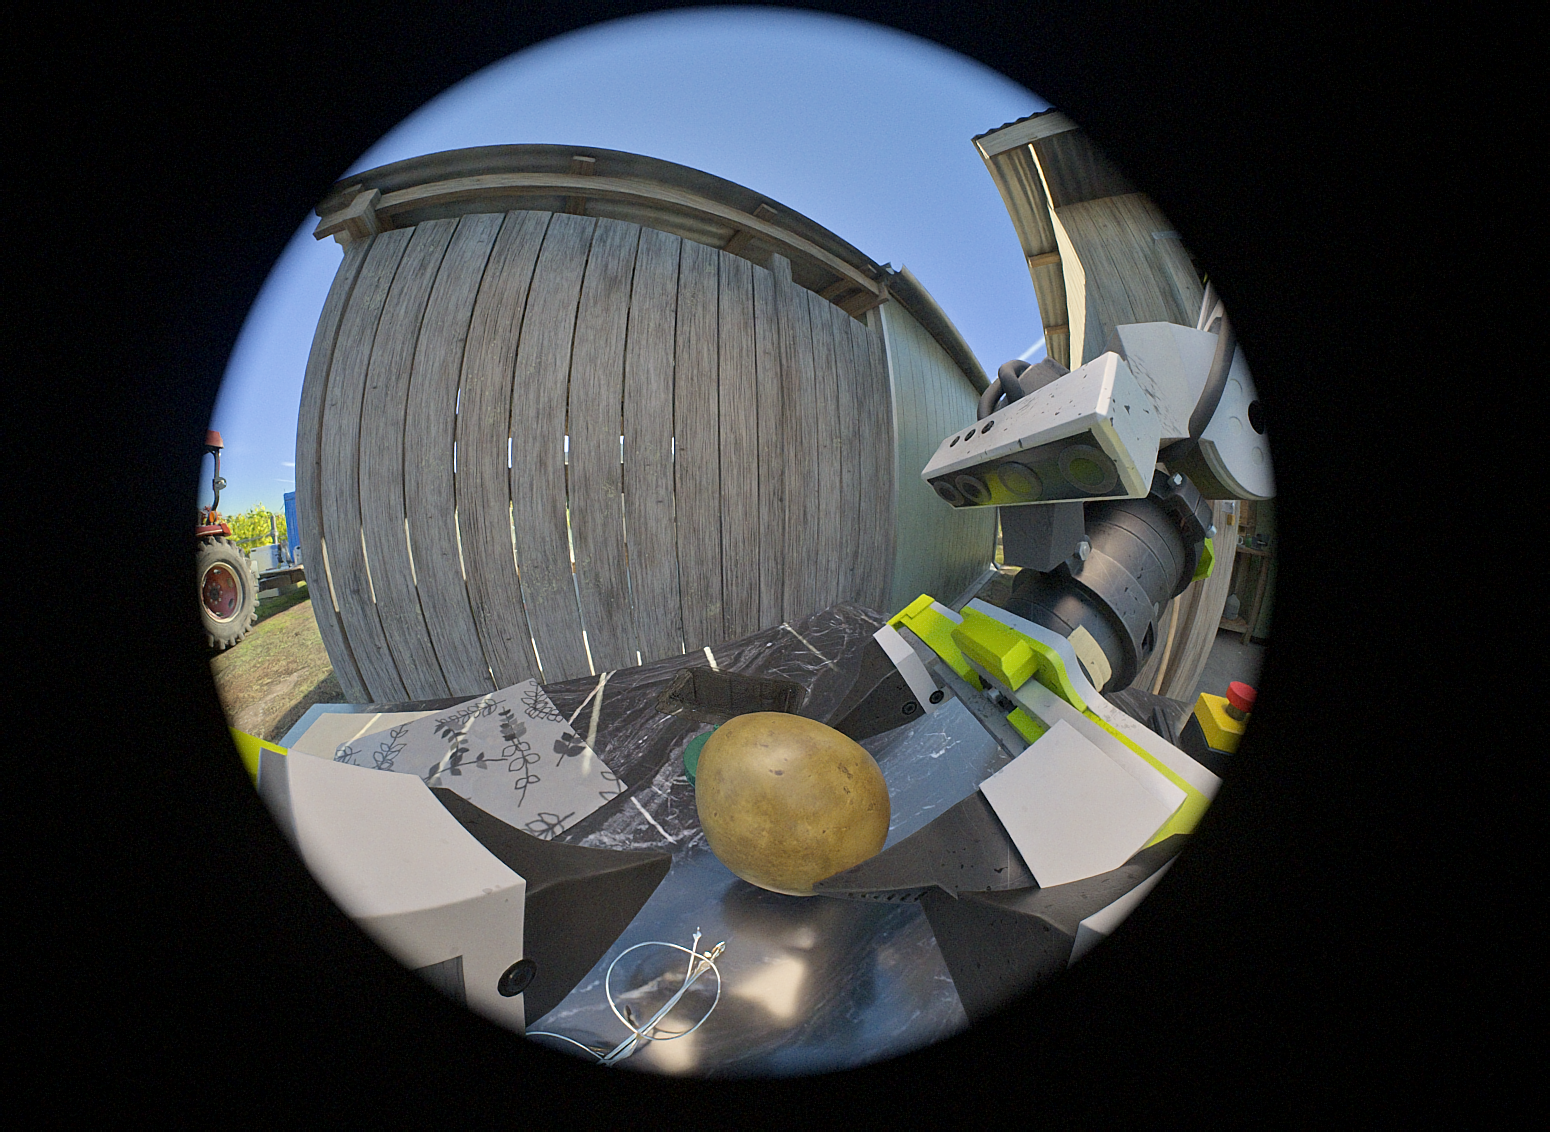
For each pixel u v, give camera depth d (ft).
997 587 8.617
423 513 1.444
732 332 2.638
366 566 1.161
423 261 0.869
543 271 1.547
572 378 1.943
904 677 0.361
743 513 3.013
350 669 0.984
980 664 0.236
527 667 2.015
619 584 2.416
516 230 1.254
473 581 1.730
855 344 3.727
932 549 5.822
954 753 0.543
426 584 1.497
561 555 2.120
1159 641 1.080
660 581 2.622
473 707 0.675
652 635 2.638
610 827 0.412
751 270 2.657
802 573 3.602
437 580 1.552
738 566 3.065
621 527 2.368
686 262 2.209
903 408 4.481
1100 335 1.388
